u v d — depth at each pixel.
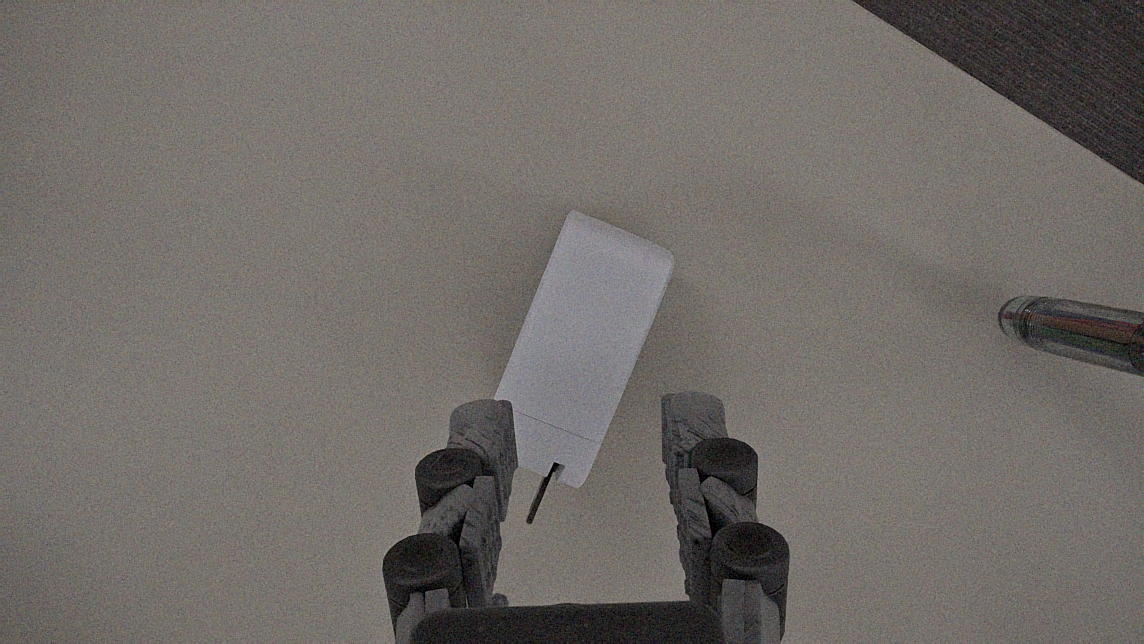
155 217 0.274
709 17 0.272
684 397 0.187
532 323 0.209
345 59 0.271
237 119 0.272
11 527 0.283
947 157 0.278
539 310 0.209
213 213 0.274
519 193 0.276
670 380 0.283
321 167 0.274
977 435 0.288
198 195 0.274
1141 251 0.283
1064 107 1.013
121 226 0.274
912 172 0.278
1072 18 1.003
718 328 0.282
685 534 0.158
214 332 0.278
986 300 0.283
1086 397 0.287
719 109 0.275
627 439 0.285
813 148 0.277
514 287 0.279
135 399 0.280
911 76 0.275
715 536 0.147
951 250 0.281
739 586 0.137
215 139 0.272
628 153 0.276
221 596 0.287
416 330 0.280
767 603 0.138
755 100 0.275
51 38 0.268
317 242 0.276
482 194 0.276
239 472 0.283
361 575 0.288
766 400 0.285
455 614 0.088
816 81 0.275
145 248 0.275
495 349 0.281
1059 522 0.291
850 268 0.281
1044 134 0.278
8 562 0.284
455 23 0.270
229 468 0.283
